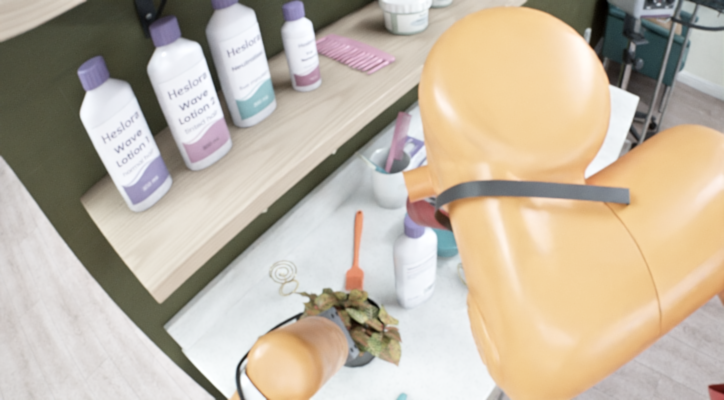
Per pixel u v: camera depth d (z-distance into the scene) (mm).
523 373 132
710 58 2593
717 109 2610
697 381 1363
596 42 3034
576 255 129
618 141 1112
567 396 132
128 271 632
